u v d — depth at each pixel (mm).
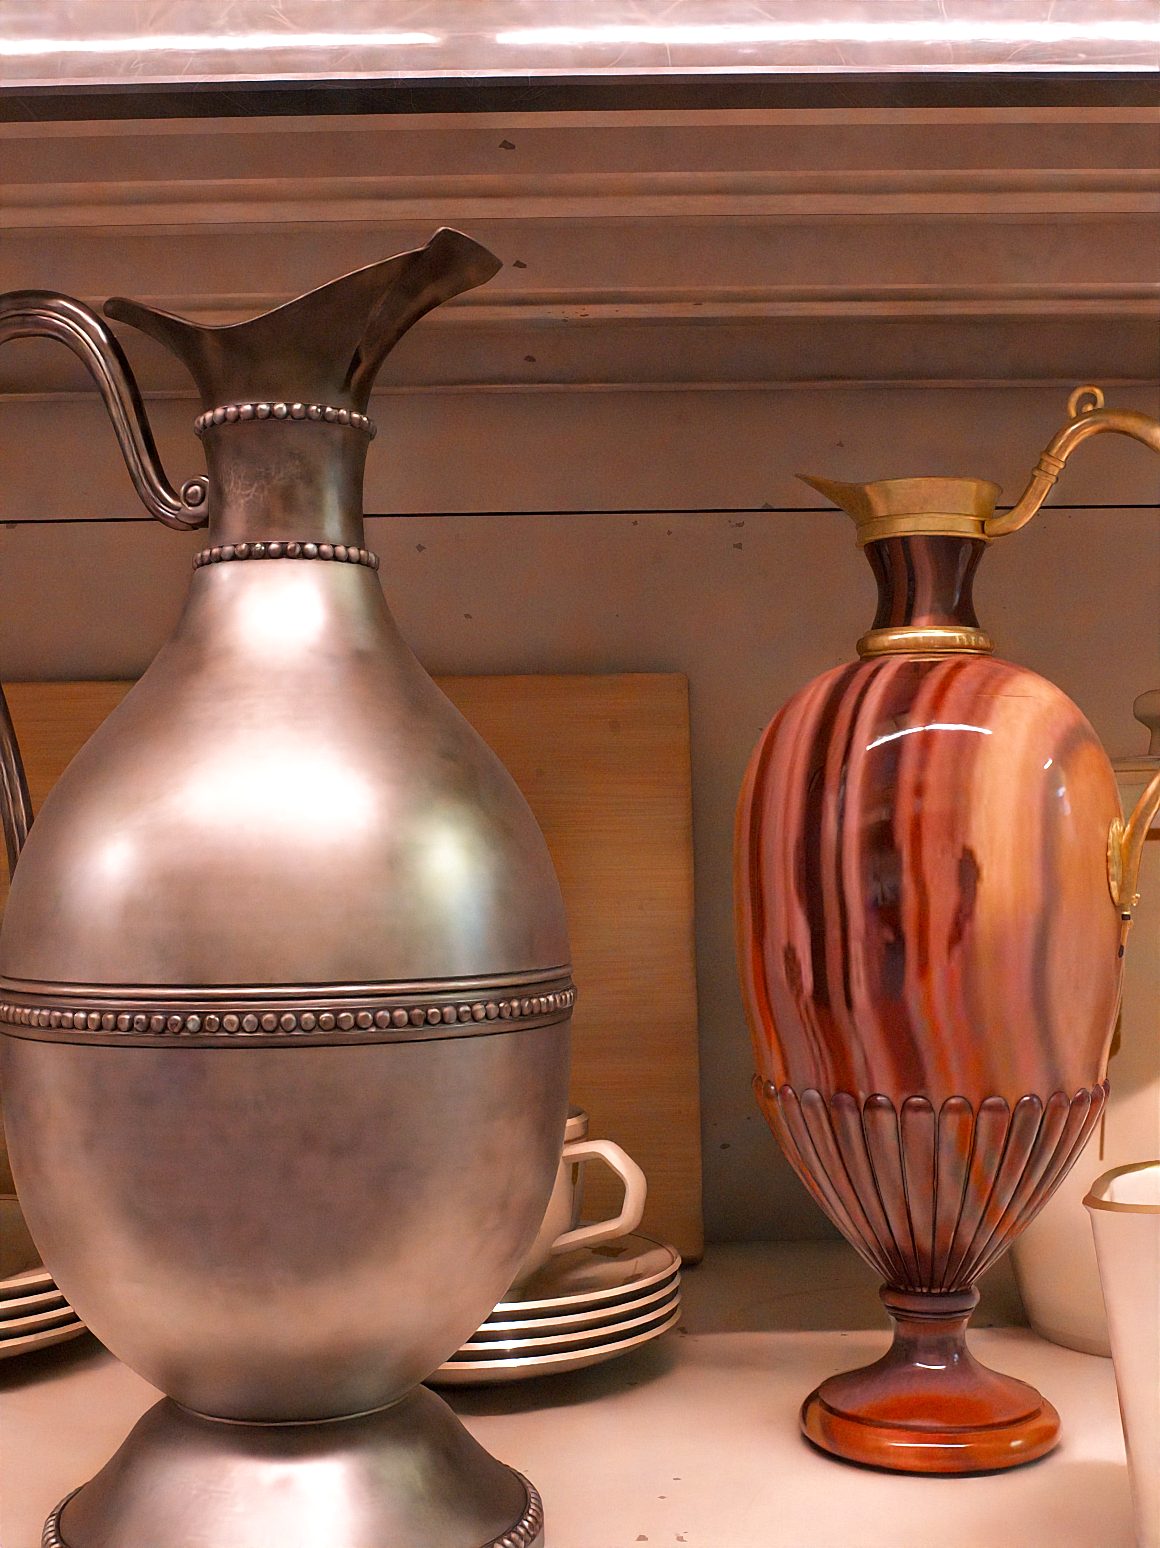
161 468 497
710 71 479
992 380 846
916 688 524
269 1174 411
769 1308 718
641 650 857
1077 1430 561
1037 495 543
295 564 463
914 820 508
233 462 470
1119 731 856
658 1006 806
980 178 601
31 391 857
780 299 735
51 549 859
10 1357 624
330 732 437
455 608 858
